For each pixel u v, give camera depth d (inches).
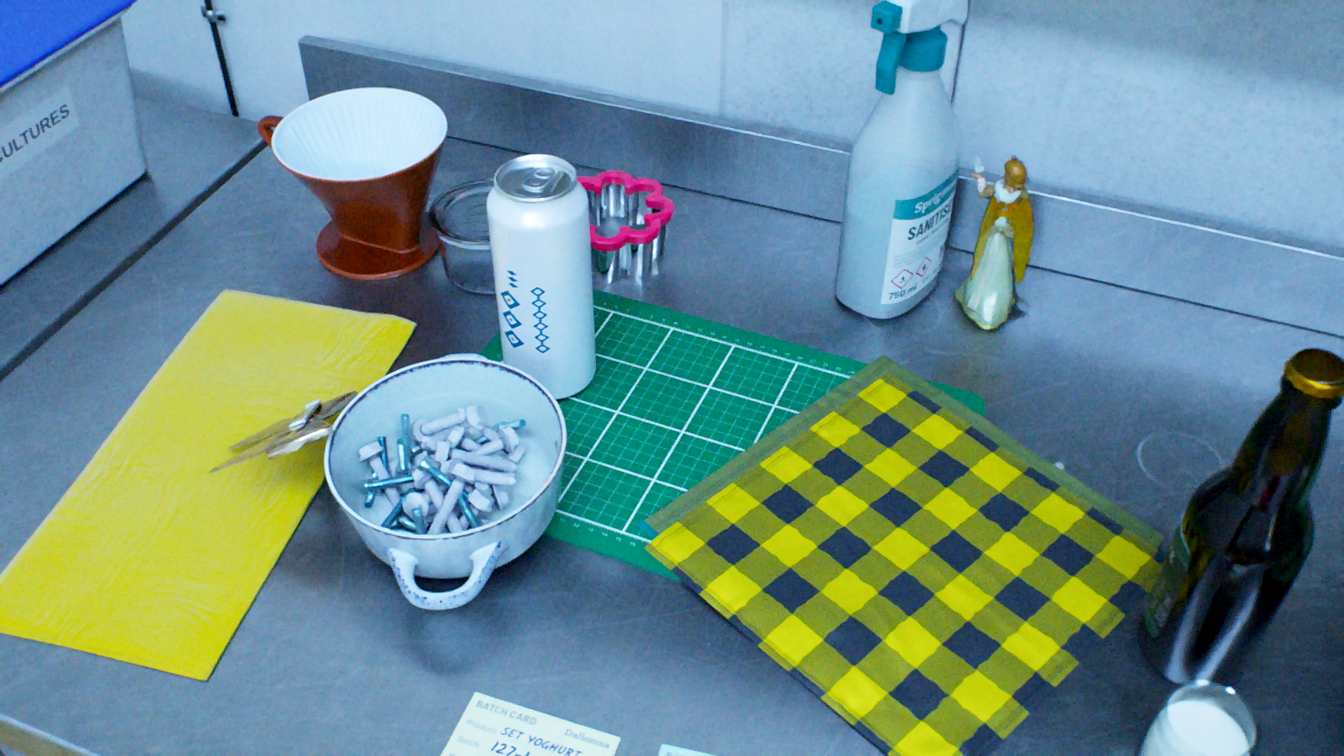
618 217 43.00
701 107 45.45
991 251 37.99
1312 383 23.79
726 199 43.81
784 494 33.46
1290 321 38.94
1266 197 39.82
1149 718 28.75
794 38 42.39
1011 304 39.11
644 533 32.62
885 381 36.70
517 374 33.02
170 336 38.38
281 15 49.79
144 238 44.20
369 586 31.45
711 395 36.42
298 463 34.35
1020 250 37.41
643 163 44.22
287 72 51.58
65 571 31.56
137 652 29.76
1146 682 29.46
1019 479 34.01
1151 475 34.33
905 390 36.42
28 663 29.66
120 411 35.97
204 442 34.94
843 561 31.81
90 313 39.17
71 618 30.46
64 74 41.58
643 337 38.27
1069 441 35.28
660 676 29.57
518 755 27.95
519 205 31.90
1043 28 39.05
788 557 31.89
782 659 29.85
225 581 31.39
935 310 39.46
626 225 42.66
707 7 42.83
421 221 40.58
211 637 30.12
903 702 28.92
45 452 34.76
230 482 33.85
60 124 42.12
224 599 30.99
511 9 45.73
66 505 33.14
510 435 32.68
